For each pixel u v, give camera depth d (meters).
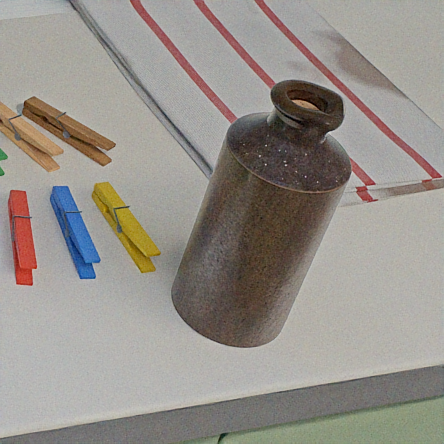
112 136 0.820
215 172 0.642
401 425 0.813
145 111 0.852
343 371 0.679
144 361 0.655
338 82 0.926
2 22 0.912
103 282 0.699
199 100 0.864
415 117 0.906
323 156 0.615
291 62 0.937
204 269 0.659
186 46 0.925
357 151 0.851
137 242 0.712
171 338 0.673
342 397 0.688
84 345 0.655
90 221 0.742
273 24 0.982
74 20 0.936
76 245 0.703
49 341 0.653
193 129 0.831
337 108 0.606
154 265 0.720
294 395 0.668
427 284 0.757
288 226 0.619
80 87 0.861
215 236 0.644
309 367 0.676
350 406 0.698
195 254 0.664
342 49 0.971
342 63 0.951
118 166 0.793
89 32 0.925
